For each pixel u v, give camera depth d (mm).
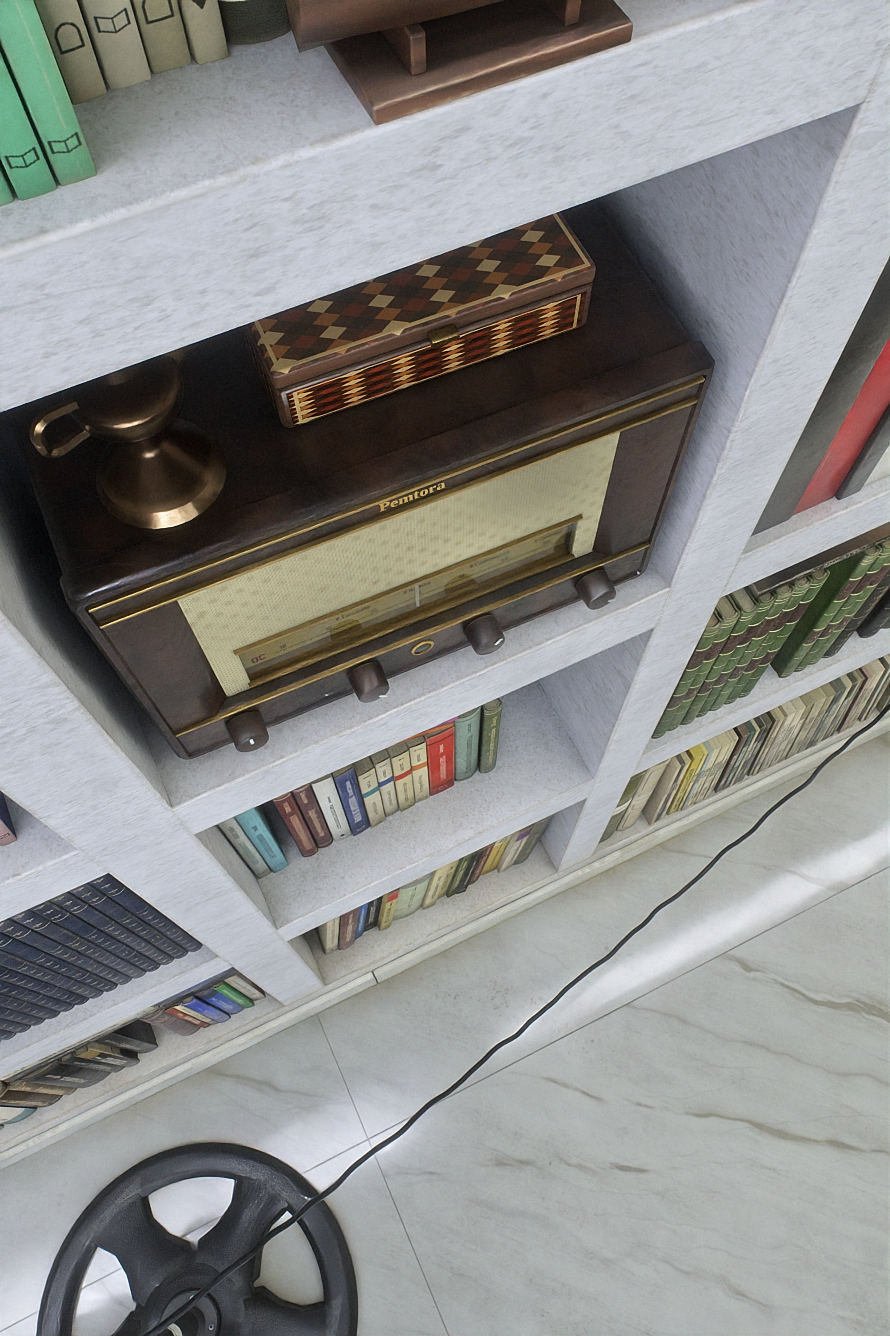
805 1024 1666
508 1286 1515
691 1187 1569
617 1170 1578
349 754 777
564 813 1424
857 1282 1517
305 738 736
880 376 671
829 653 1260
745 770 1638
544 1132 1600
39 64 280
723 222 534
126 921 932
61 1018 1099
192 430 523
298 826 1061
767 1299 1508
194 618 580
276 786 765
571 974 1698
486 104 334
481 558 659
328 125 324
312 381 517
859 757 1854
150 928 987
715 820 1806
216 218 325
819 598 1104
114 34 316
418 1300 1508
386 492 532
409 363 534
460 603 702
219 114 326
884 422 729
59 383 352
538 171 368
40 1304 1495
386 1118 1609
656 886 1758
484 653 724
